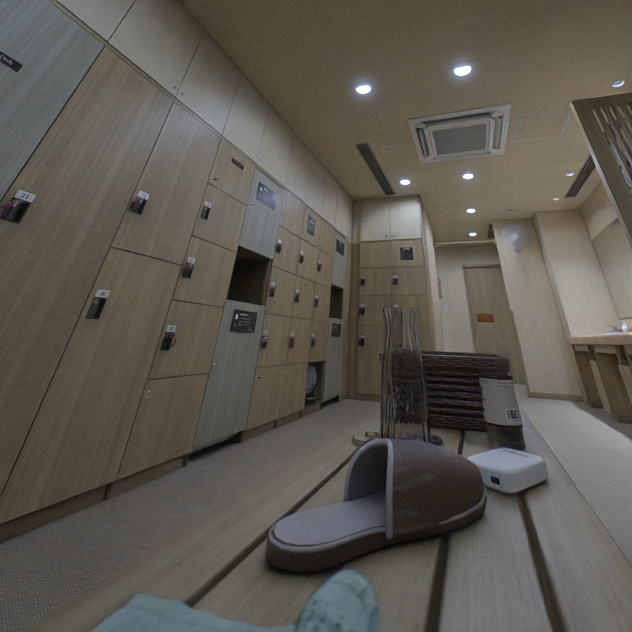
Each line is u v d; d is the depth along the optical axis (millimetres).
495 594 234
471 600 228
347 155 3823
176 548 271
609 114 1959
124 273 1501
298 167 3376
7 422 1067
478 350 6181
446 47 2375
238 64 2593
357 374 3804
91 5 1533
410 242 4426
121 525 1151
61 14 1402
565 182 4262
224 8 2151
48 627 195
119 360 1426
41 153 1261
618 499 1492
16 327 1121
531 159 3764
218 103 2307
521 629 206
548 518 340
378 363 3797
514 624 210
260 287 2583
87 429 1276
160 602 207
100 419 1324
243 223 2383
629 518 1328
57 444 1181
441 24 2205
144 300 1575
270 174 2835
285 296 2785
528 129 3240
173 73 1952
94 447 1290
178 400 1673
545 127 3202
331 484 400
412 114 3091
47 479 1141
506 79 2642
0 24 1197
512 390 589
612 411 3090
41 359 1172
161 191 1754
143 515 1219
